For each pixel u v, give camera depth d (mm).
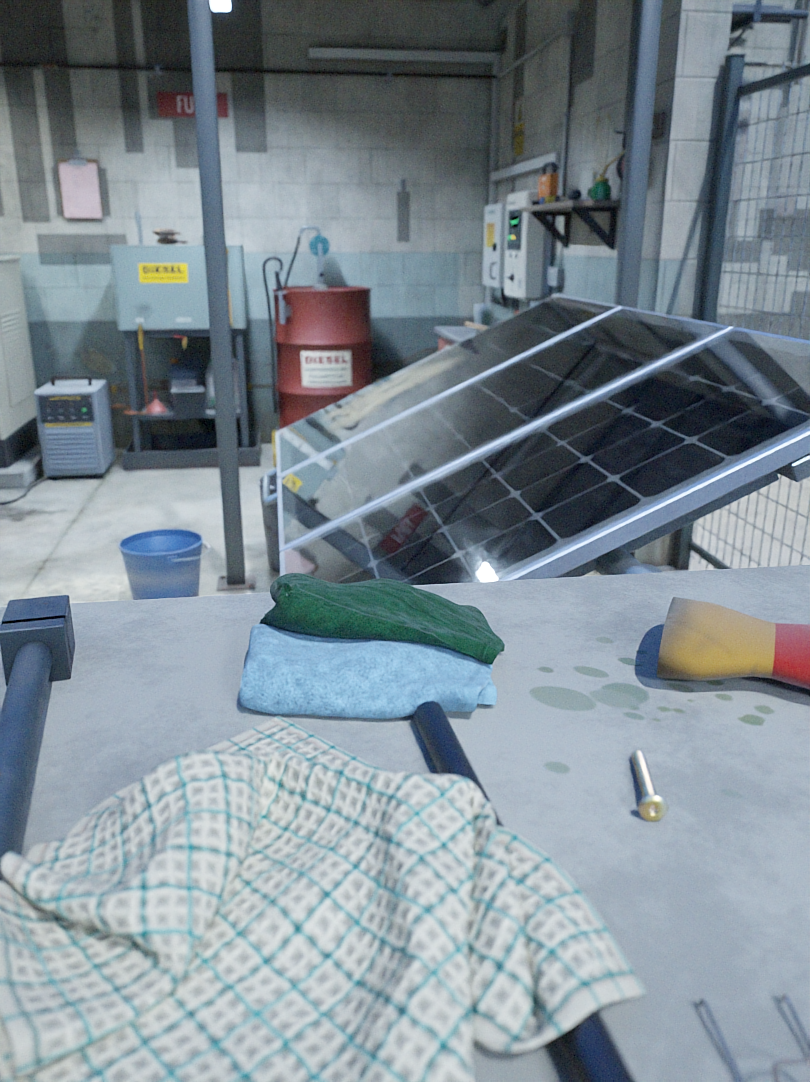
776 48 5558
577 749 564
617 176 3394
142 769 543
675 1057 351
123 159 5244
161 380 5673
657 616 764
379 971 377
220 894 410
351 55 5203
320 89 5273
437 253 5663
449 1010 347
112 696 630
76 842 457
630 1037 360
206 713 607
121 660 684
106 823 458
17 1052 331
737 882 447
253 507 4480
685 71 3076
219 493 4731
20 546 3909
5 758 492
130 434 5752
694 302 3338
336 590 659
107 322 5518
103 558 3760
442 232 5627
